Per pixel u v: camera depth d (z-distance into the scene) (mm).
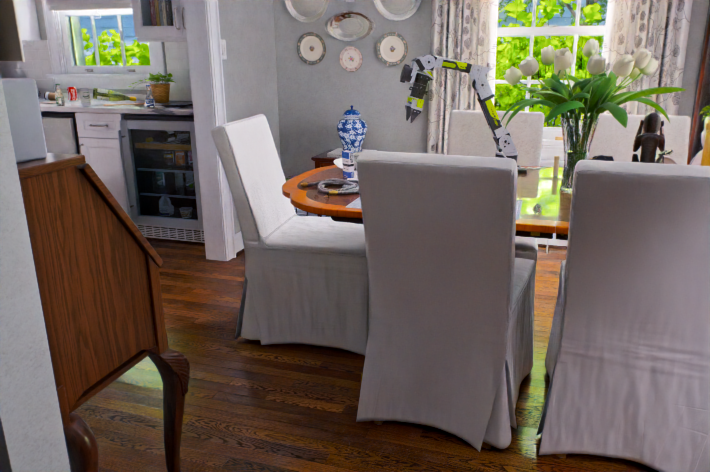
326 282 2561
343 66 4119
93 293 1381
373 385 2102
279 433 2104
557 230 1833
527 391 2349
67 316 1311
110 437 2090
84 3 4539
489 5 3613
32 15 4736
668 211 1578
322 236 2663
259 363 2575
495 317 1889
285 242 2593
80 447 1323
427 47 3933
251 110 3996
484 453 1991
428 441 2055
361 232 2718
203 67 3495
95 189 1361
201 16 3410
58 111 4233
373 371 2095
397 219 1843
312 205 2097
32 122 1213
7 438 1129
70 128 4177
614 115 1976
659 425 1836
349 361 2586
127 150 4082
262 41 4063
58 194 1259
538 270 3625
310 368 2532
